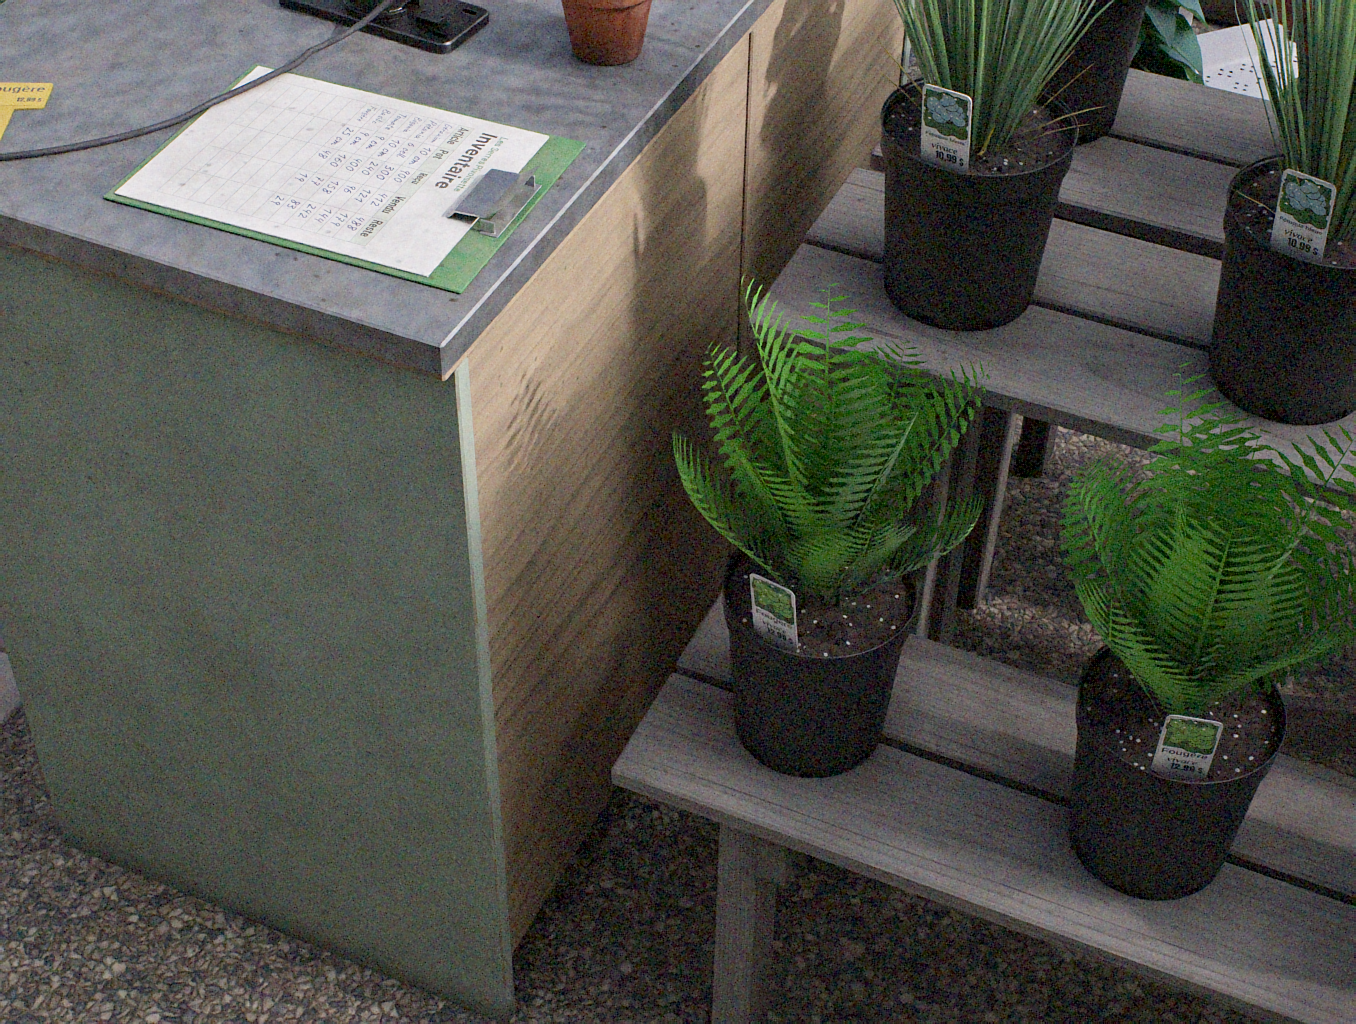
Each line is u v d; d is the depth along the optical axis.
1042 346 1.737
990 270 1.701
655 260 1.848
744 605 1.692
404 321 1.494
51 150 1.645
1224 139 1.993
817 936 2.178
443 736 1.813
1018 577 2.600
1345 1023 1.587
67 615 1.950
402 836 1.945
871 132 2.401
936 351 1.728
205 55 1.774
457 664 1.737
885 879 1.700
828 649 1.665
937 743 1.794
